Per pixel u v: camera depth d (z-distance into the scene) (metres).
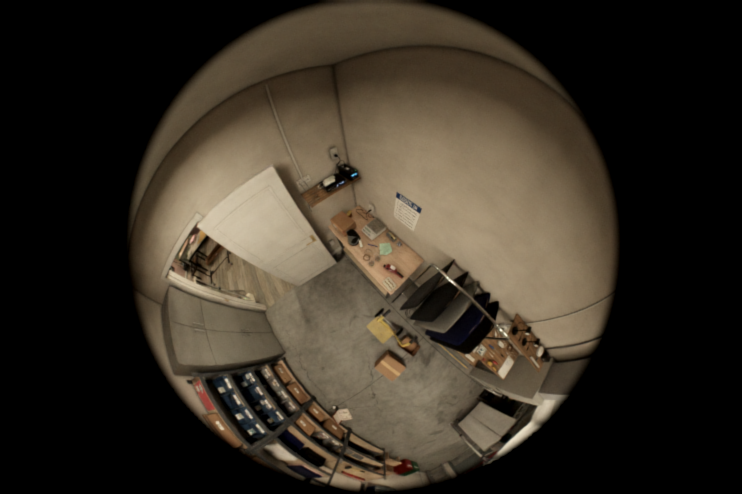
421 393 1.391
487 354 0.987
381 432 0.961
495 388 0.814
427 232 1.264
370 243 1.766
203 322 0.645
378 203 1.628
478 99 0.293
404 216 1.389
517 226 0.531
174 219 0.342
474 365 1.387
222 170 0.588
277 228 1.241
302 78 0.503
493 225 0.673
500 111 0.261
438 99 0.428
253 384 0.736
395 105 0.616
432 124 0.569
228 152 0.545
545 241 0.395
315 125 0.930
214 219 0.680
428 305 1.287
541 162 0.249
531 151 0.264
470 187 0.664
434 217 1.070
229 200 0.708
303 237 1.582
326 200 1.687
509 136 0.312
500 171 0.461
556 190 0.239
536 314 0.564
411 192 1.094
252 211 0.928
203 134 0.272
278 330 1.937
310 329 1.994
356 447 0.655
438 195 0.899
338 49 0.246
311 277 2.408
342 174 1.458
